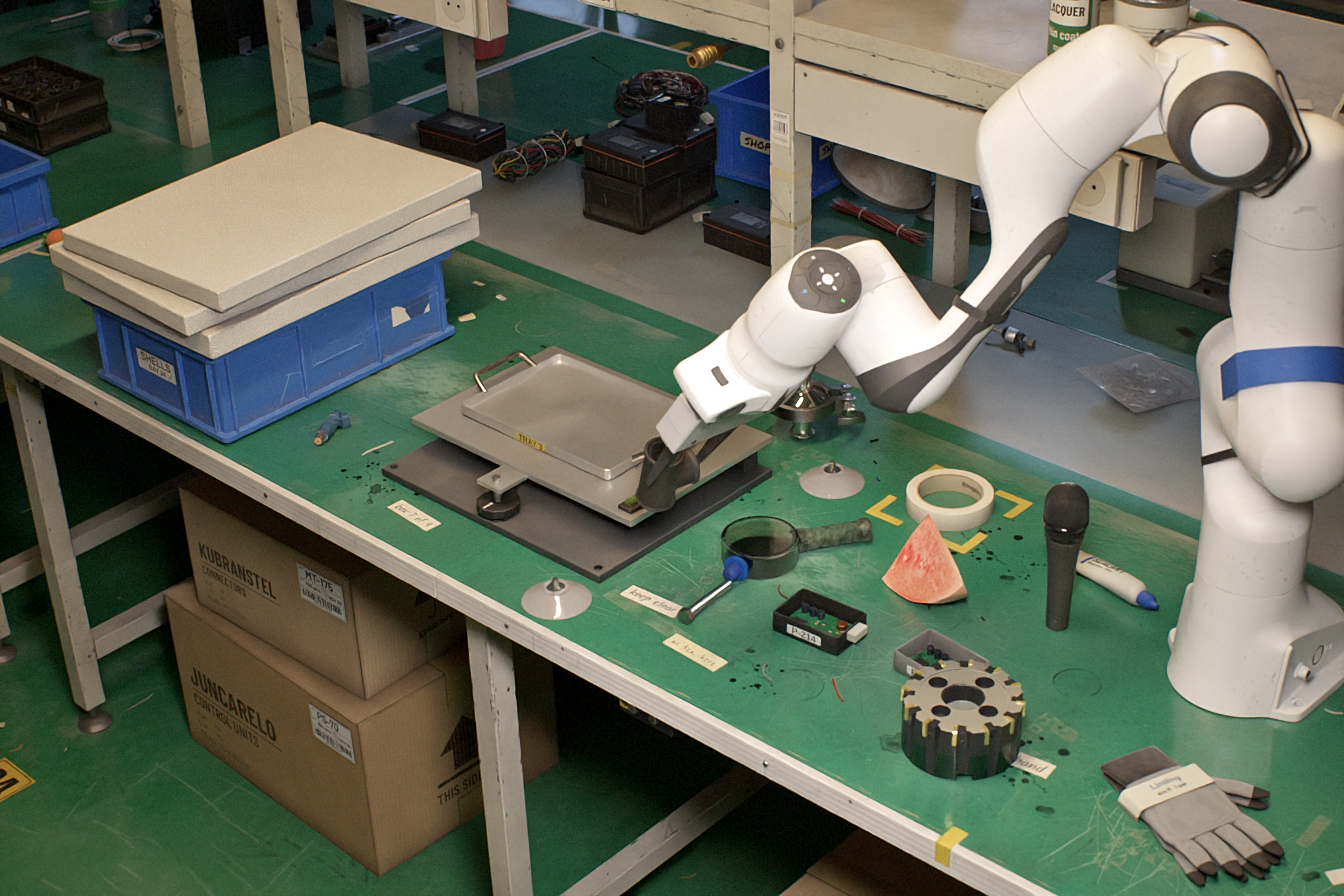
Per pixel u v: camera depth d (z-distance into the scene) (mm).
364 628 2942
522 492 2510
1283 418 1886
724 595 2328
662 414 2561
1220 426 2006
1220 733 2083
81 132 3595
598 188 3197
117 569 3865
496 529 2451
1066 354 2806
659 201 3182
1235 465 2037
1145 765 2020
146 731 3432
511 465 2475
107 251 2639
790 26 2510
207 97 3783
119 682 3554
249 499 3075
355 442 2652
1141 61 1808
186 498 3112
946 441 2610
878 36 2432
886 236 3152
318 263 2630
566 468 2463
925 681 2077
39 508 3208
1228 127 1746
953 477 2495
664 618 2292
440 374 2806
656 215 3187
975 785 2027
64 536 3251
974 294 1910
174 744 3400
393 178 2802
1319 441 1875
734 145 3325
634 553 2386
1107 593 2307
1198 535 2404
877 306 1951
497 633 2469
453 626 3094
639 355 2836
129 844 3184
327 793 3116
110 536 3709
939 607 2294
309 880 3104
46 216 3258
